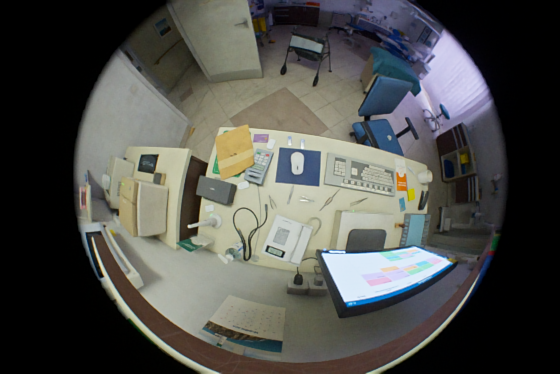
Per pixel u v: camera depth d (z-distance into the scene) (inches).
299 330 7.94
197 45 33.70
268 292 15.37
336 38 80.57
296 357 3.65
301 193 26.19
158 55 33.75
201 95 65.87
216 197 23.15
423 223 23.77
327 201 25.56
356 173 25.81
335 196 26.05
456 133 36.68
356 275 10.21
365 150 27.71
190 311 6.41
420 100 67.55
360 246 20.25
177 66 61.51
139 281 4.33
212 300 10.10
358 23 62.78
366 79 55.78
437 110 57.13
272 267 23.61
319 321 9.50
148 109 28.80
